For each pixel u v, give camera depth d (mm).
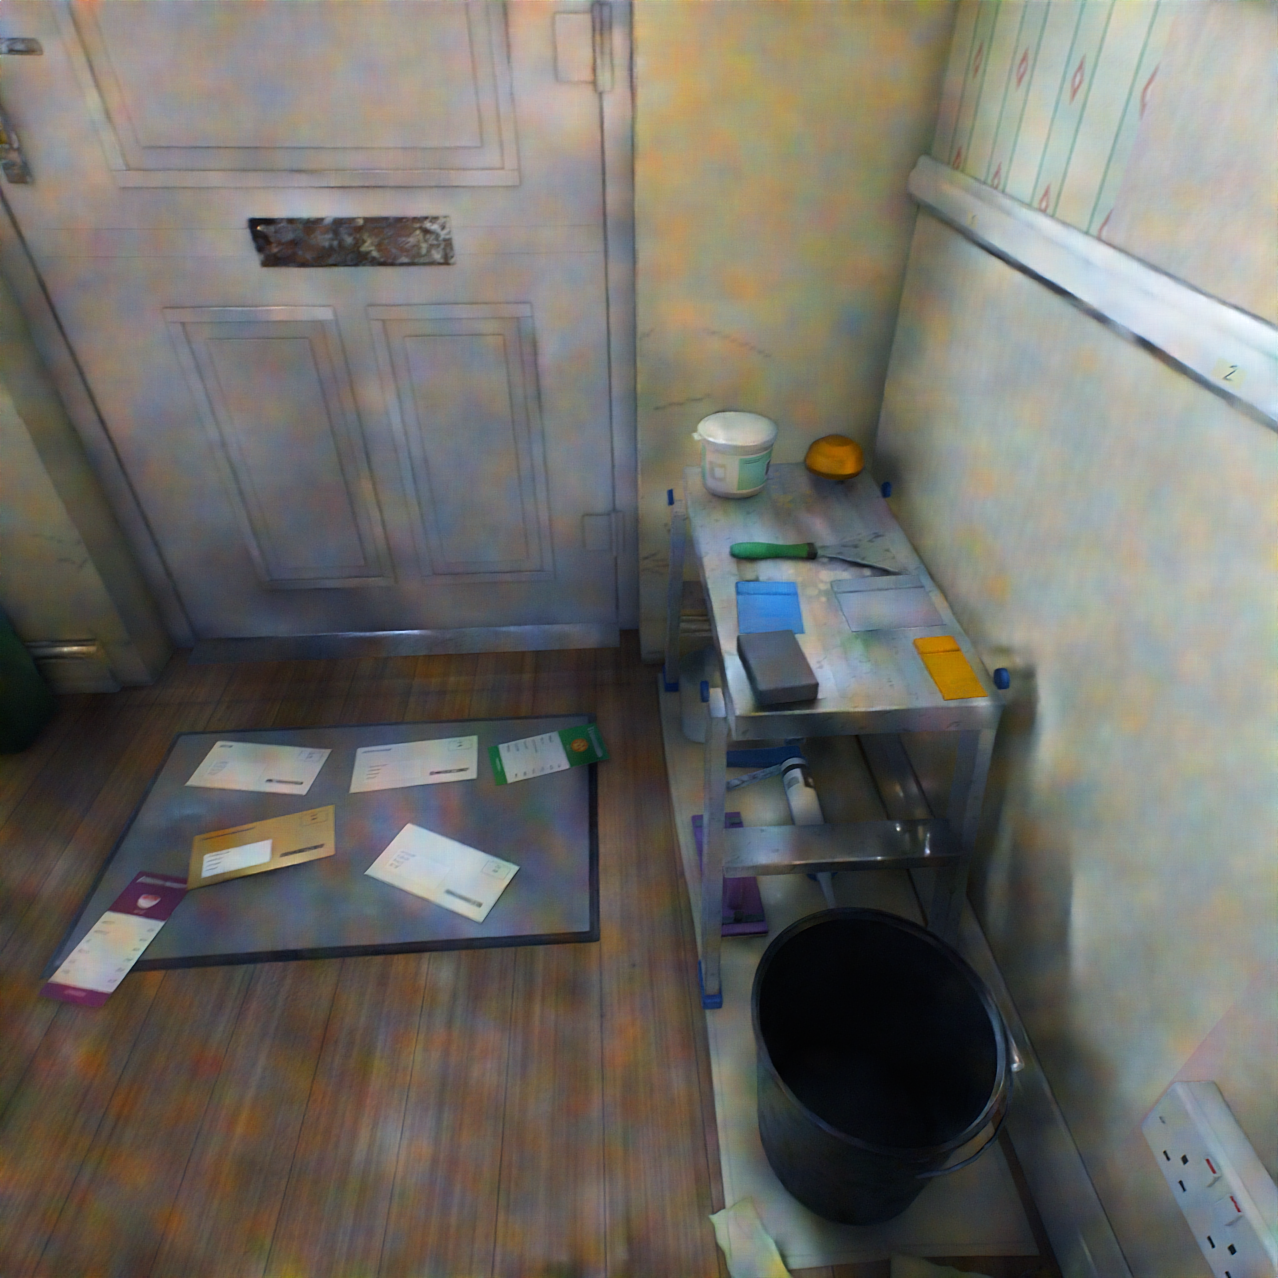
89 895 1315
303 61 1204
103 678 1676
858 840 1070
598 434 1578
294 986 1198
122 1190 1002
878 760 1482
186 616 1773
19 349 1374
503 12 1183
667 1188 997
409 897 1306
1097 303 784
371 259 1363
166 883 1329
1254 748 643
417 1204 986
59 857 1379
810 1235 959
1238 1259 643
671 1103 1071
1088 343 836
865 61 1141
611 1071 1102
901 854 1053
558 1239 958
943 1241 952
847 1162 833
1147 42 738
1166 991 760
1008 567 1015
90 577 1554
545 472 1619
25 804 1468
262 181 1290
